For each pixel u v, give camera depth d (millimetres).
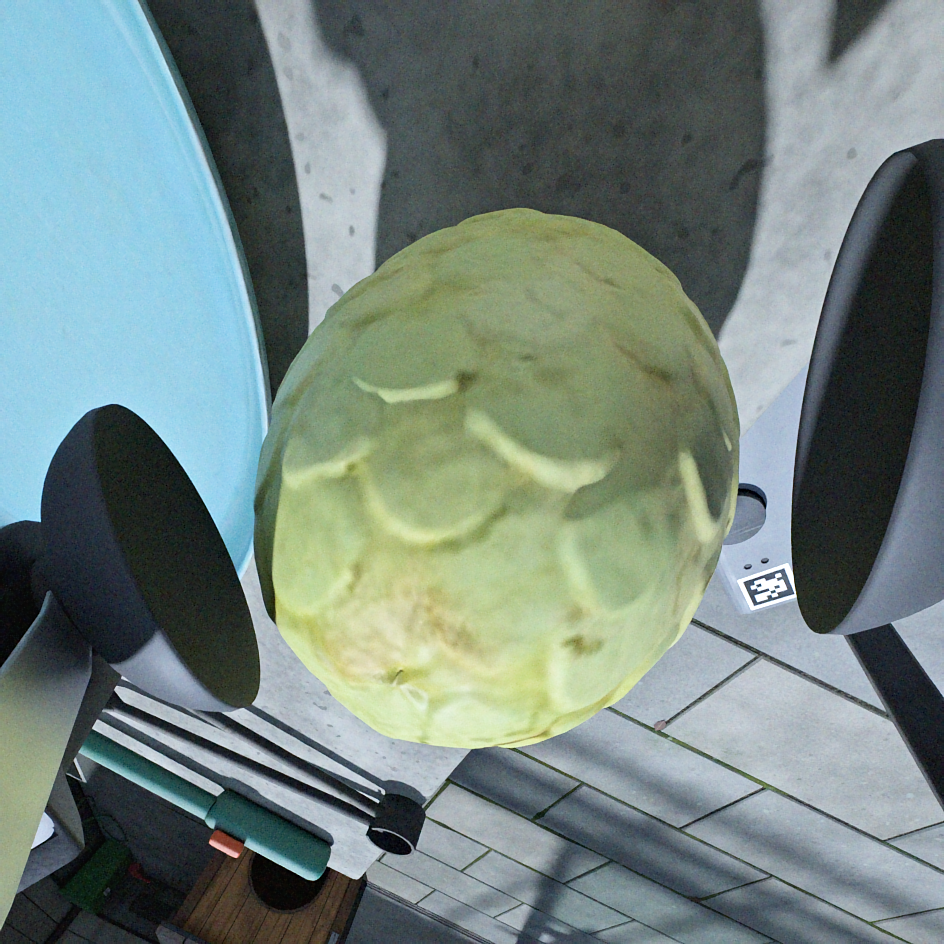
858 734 936
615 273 57
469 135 100
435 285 57
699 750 1102
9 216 134
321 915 1603
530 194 103
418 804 293
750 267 99
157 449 66
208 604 77
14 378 170
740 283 101
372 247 118
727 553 639
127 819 3061
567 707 56
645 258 67
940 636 770
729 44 83
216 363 143
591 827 1437
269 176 115
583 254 58
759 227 95
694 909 1550
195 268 127
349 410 51
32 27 105
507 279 55
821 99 83
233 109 109
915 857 1098
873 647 485
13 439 191
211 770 365
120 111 110
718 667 938
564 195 101
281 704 270
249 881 1594
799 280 98
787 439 538
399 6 92
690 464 53
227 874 1594
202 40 104
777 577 639
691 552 57
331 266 123
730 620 868
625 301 55
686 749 1108
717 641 902
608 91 90
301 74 102
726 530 71
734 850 1289
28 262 141
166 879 3853
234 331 135
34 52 108
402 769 273
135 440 61
